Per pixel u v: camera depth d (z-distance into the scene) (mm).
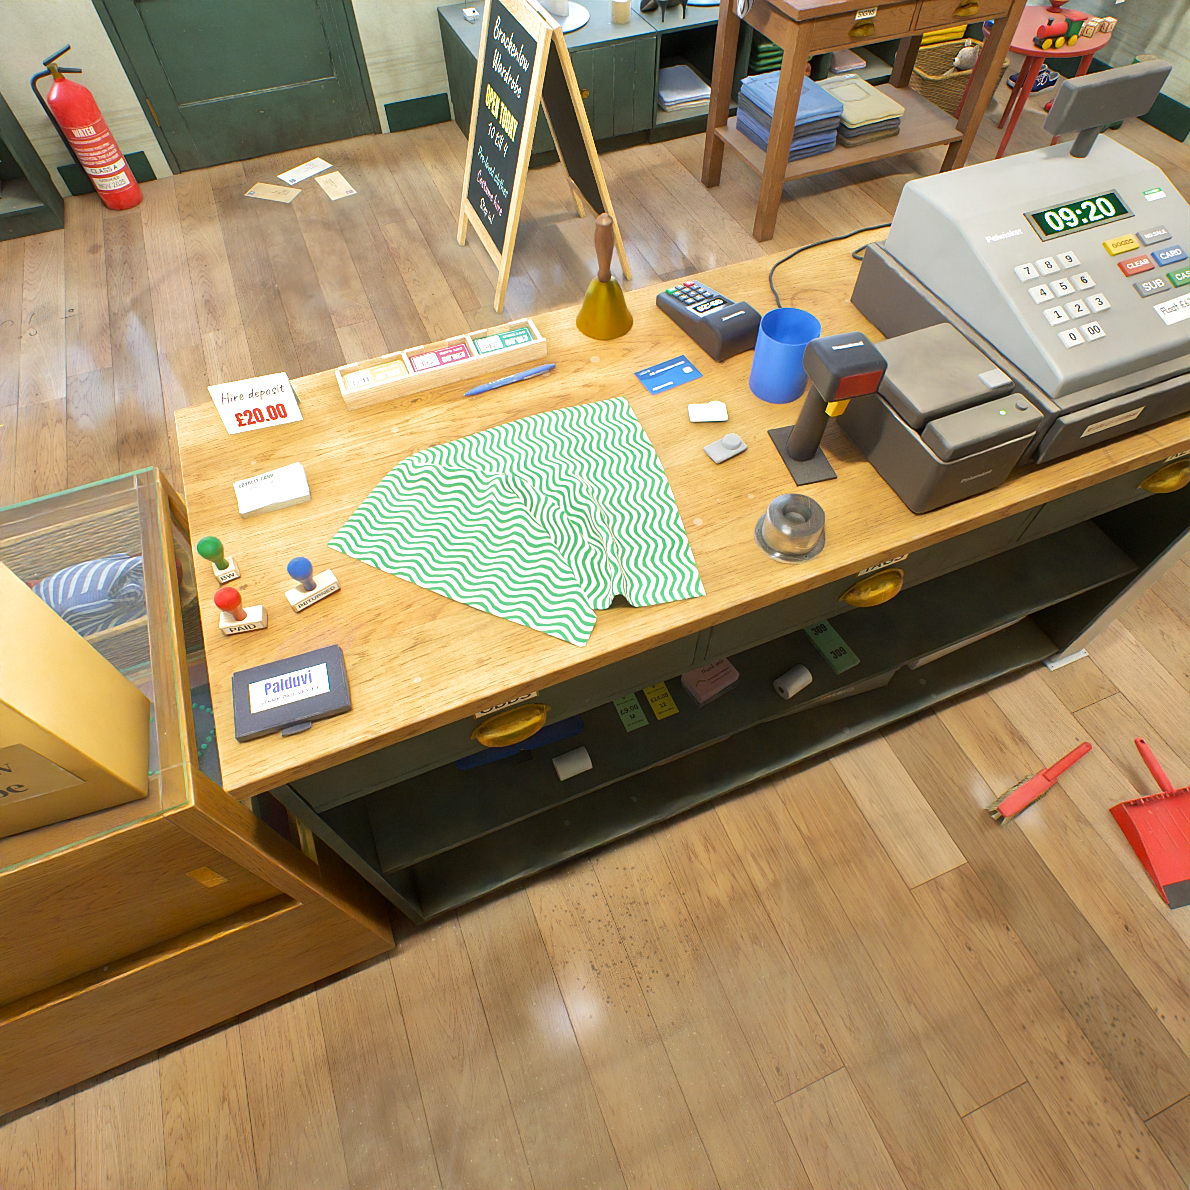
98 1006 1074
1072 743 1754
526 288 2794
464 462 986
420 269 2873
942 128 2952
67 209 3156
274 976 1293
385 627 846
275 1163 1331
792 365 987
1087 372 881
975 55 3384
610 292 1088
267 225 3064
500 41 2349
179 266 2908
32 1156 1341
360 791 909
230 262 2918
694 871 1603
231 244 2989
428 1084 1394
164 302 2778
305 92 3255
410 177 3266
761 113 2789
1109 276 931
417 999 1473
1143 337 904
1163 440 994
